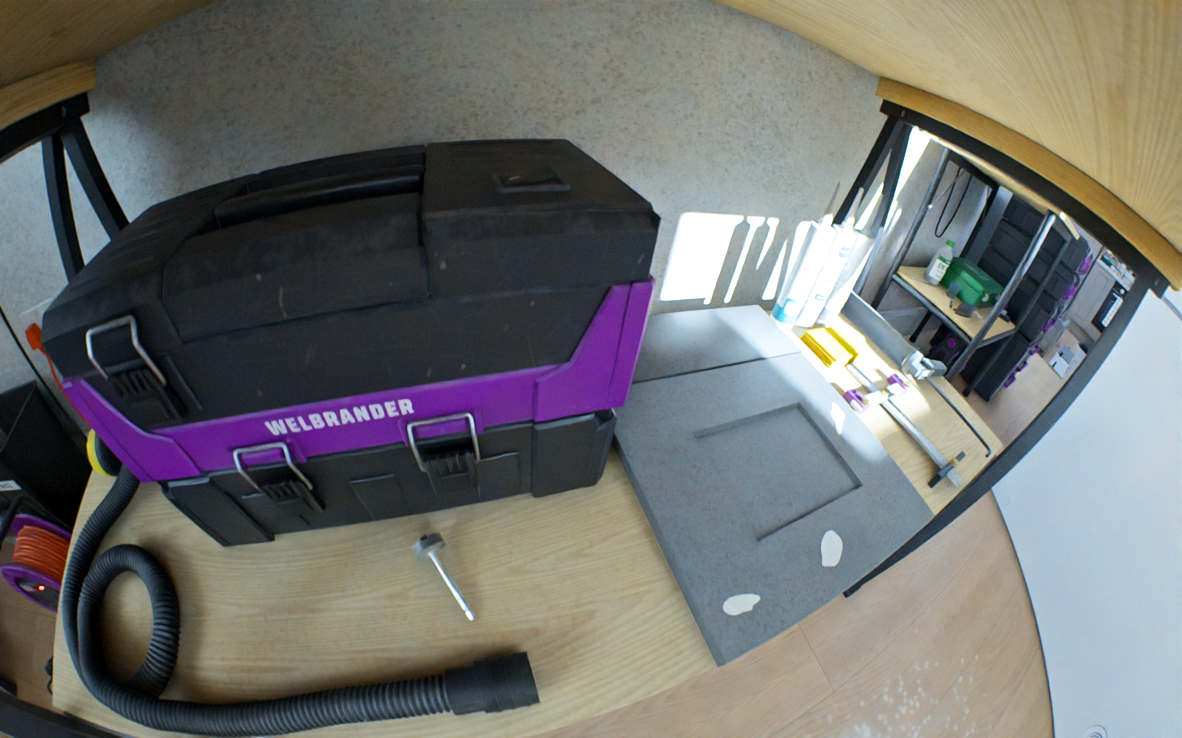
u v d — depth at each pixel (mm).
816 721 455
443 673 278
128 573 231
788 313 703
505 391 294
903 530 400
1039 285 806
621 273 255
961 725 382
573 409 329
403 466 313
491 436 325
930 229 993
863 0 209
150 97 237
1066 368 1624
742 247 803
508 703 242
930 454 510
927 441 528
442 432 290
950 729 384
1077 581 421
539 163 284
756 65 520
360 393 247
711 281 844
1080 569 425
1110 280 1759
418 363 248
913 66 344
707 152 621
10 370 247
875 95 552
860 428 527
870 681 496
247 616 262
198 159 336
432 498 367
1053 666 379
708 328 660
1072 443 556
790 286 676
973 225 1078
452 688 240
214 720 160
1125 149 97
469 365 265
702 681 519
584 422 351
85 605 157
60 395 370
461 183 235
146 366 148
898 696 464
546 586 353
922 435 538
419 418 282
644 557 386
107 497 252
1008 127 335
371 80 384
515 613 329
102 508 242
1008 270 977
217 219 203
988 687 425
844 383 633
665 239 727
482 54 413
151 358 157
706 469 451
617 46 455
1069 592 434
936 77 333
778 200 741
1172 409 238
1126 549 300
